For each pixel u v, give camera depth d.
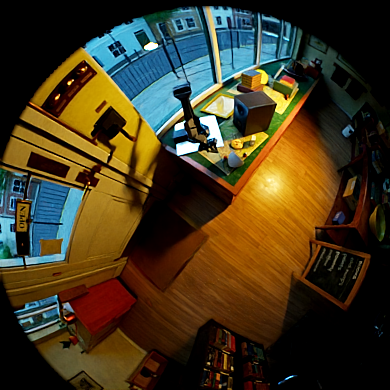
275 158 1.413
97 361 0.634
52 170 0.289
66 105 0.148
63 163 0.336
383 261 0.867
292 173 1.374
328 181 1.283
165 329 1.486
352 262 0.617
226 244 1.445
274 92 0.837
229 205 1.464
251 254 1.400
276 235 1.371
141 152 0.788
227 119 0.882
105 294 1.166
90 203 0.657
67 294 0.645
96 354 0.751
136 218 1.303
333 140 1.262
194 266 1.480
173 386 0.866
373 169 0.502
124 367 0.883
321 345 1.034
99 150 0.488
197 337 1.211
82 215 0.635
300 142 1.365
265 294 1.343
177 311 1.477
